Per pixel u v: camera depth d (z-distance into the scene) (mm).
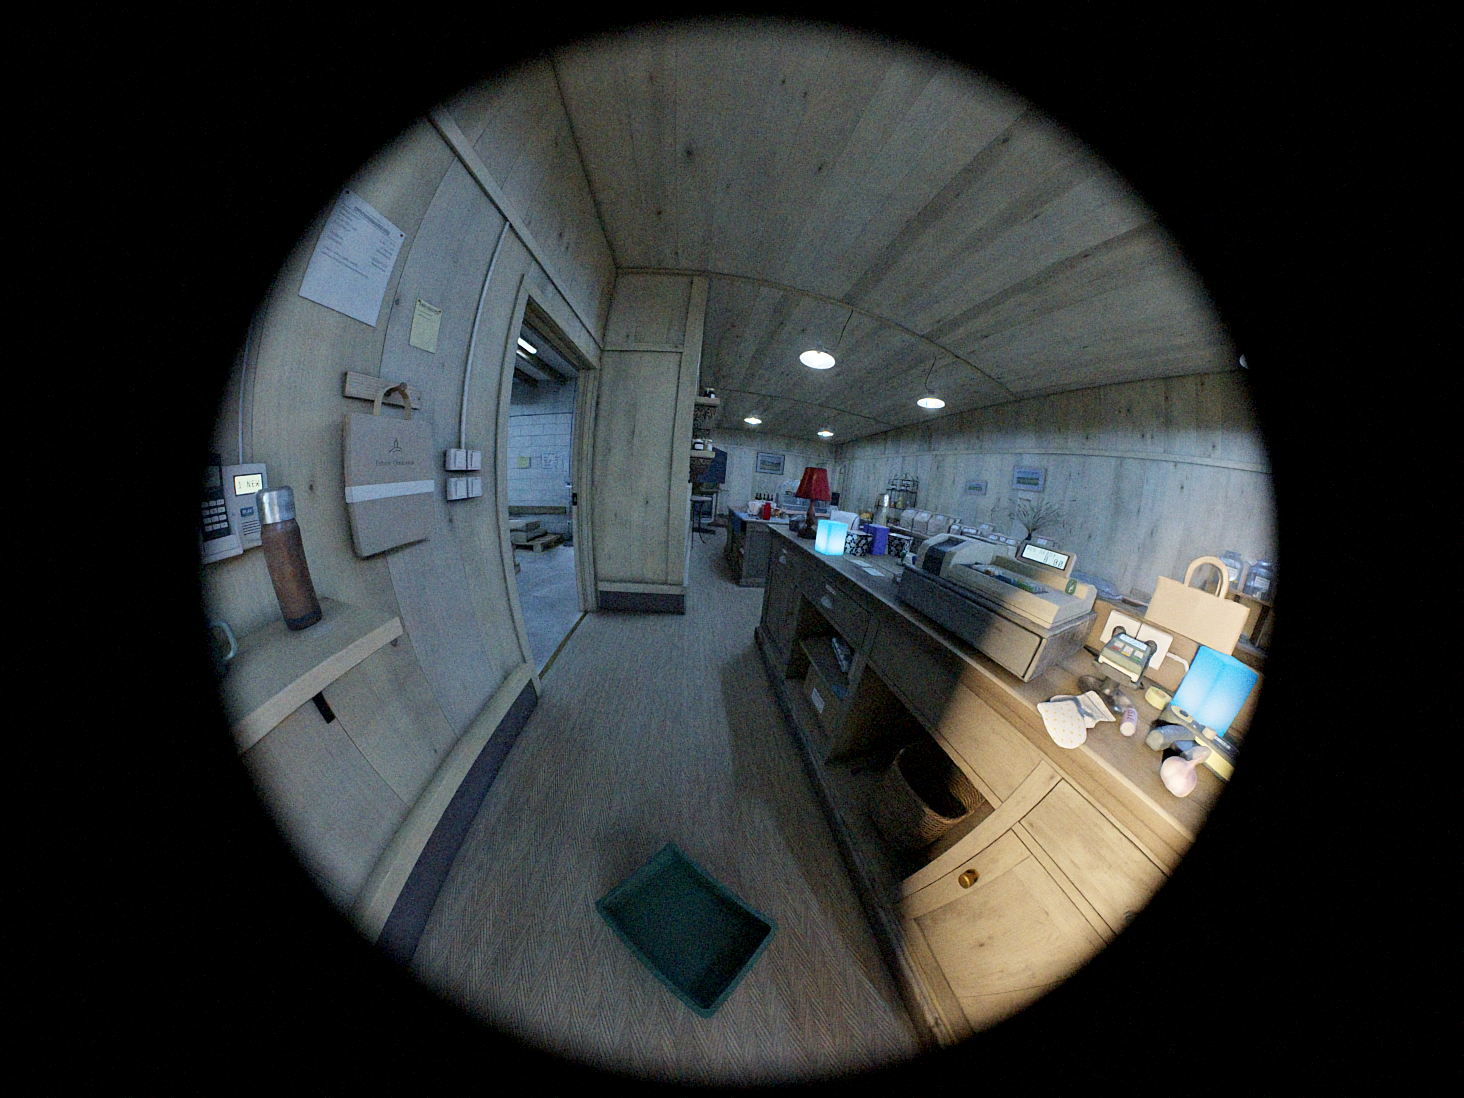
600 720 1132
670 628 2112
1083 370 1250
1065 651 324
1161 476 812
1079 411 1600
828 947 295
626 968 213
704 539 5485
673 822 713
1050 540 1990
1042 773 204
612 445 1955
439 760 452
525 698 1020
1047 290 782
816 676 1208
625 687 1399
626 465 2016
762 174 711
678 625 2172
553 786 732
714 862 581
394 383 321
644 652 1757
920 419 4328
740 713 1321
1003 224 542
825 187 744
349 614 211
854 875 496
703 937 331
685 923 367
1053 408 1929
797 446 7754
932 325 1770
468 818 449
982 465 3194
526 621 1838
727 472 7655
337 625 177
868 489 6352
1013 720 282
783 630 1557
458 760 499
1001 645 359
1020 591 362
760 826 726
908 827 489
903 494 5097
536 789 692
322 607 185
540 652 1528
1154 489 902
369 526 309
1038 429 2201
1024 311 1088
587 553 2047
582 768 853
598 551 2156
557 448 3971
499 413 802
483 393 693
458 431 618
